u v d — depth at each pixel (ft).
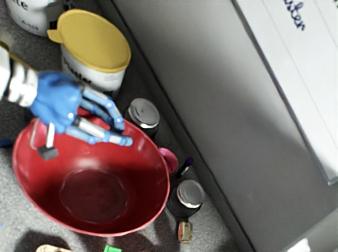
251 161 2.264
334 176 1.773
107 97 1.683
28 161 1.767
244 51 1.841
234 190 2.586
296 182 2.049
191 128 2.597
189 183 2.421
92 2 2.605
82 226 2.081
